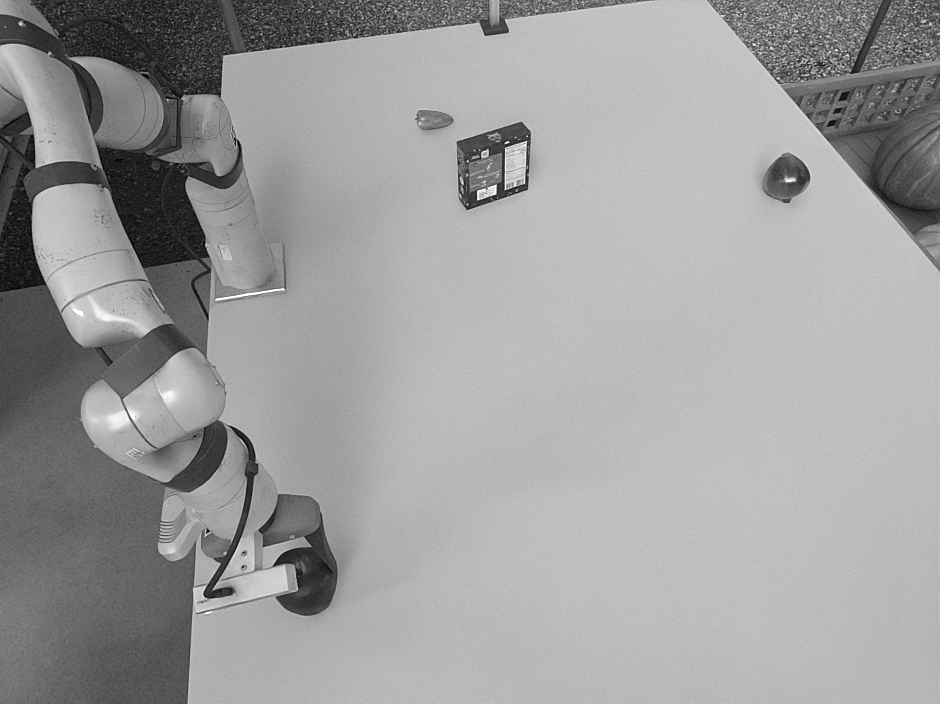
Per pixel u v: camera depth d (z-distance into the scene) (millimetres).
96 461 1868
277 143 1446
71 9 3488
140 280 552
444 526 911
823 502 911
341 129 1467
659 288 1154
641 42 1635
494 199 1302
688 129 1419
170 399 526
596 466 956
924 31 3044
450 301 1155
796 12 3197
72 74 581
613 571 866
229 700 792
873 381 1024
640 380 1041
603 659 803
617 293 1151
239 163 1015
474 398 1033
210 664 817
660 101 1484
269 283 1182
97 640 1578
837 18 3144
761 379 1034
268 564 889
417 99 1525
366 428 1009
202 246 2383
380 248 1239
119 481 1828
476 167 1225
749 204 1272
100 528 1747
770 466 946
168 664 1540
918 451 951
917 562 857
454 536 902
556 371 1058
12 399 2006
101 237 538
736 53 1589
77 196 535
